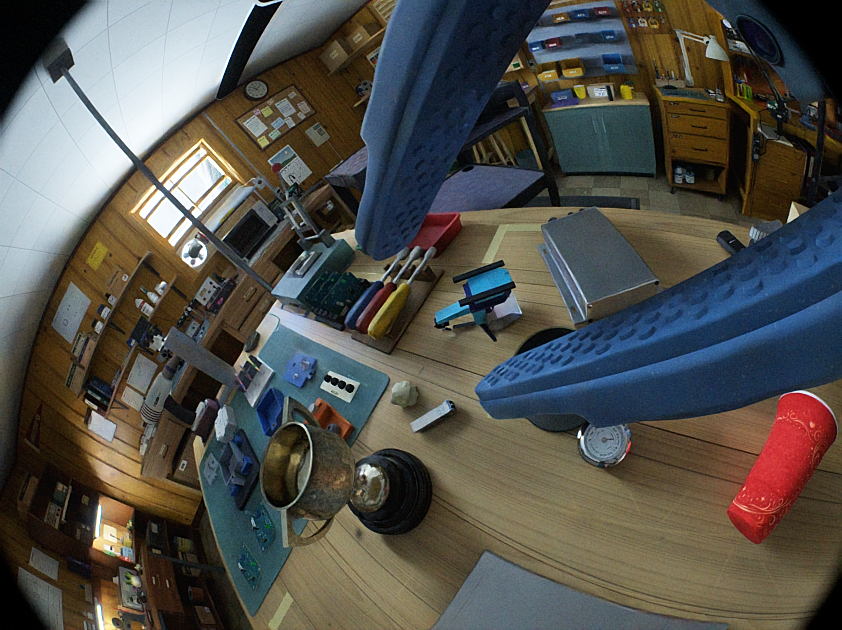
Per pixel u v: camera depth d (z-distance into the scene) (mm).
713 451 138
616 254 262
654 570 116
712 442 143
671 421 178
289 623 215
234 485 394
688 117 737
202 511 1898
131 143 762
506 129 2093
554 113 1442
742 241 189
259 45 999
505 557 190
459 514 235
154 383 501
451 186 1196
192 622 838
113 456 1203
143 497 1402
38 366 588
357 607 209
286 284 699
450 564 207
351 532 274
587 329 51
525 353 69
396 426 333
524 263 375
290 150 2037
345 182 760
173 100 814
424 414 323
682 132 847
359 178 617
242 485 400
